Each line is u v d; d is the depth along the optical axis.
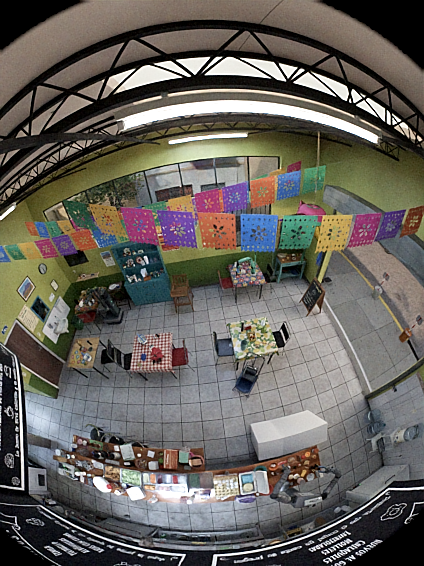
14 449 0.609
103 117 0.874
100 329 4.832
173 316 4.886
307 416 2.306
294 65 0.274
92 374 3.791
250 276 4.520
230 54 0.276
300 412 2.557
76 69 0.176
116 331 4.725
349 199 2.254
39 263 3.602
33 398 3.129
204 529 1.166
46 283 3.845
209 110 0.414
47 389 3.030
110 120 0.958
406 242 1.301
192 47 0.237
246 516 1.318
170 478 1.485
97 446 1.943
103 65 0.226
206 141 2.837
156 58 0.276
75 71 0.185
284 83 0.299
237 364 3.351
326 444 2.038
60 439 2.435
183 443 2.605
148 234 1.581
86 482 1.324
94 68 0.222
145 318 4.951
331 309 4.247
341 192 2.395
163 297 5.156
